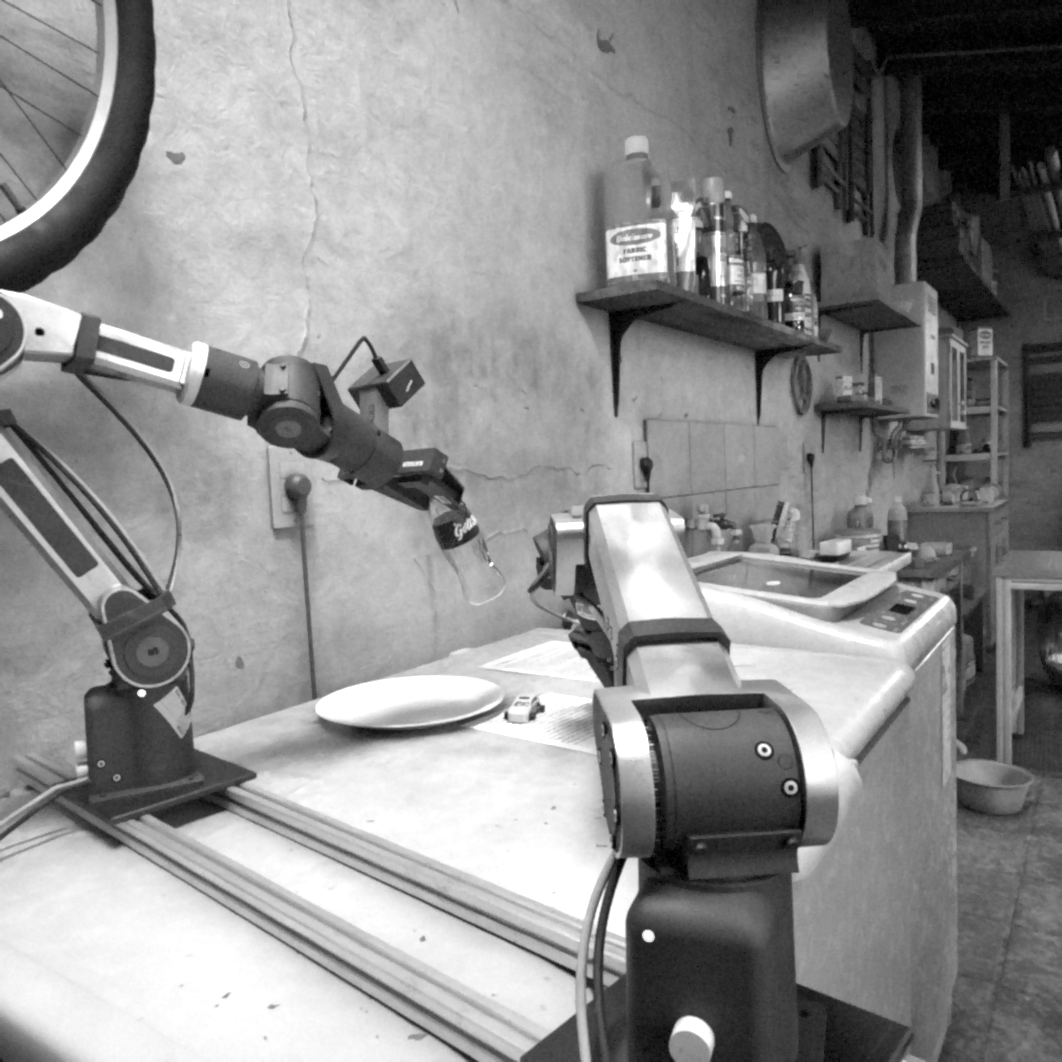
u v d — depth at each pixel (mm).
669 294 1851
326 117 1302
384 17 1404
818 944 834
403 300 1446
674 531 544
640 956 345
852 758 917
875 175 4295
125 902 597
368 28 1375
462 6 1572
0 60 921
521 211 1732
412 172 1463
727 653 436
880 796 1055
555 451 1843
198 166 1121
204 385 756
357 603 1361
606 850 650
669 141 2306
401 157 1440
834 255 3347
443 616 1537
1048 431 6453
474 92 1603
